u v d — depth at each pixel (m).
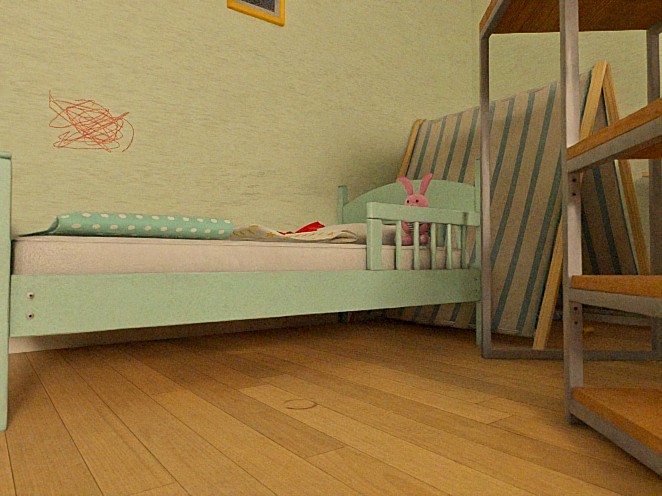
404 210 1.356
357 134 2.291
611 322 2.178
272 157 2.007
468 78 2.815
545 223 1.647
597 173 1.934
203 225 1.105
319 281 1.173
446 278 1.458
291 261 1.159
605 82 1.785
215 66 1.862
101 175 1.608
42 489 0.580
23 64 1.482
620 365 1.279
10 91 1.460
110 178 1.625
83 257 0.887
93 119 1.597
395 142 2.442
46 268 0.851
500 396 0.983
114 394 0.995
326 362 1.313
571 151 0.805
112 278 0.890
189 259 1.007
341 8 2.248
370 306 1.271
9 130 1.456
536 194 1.731
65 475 0.618
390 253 1.360
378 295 1.289
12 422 0.821
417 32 2.559
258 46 1.978
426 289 1.403
